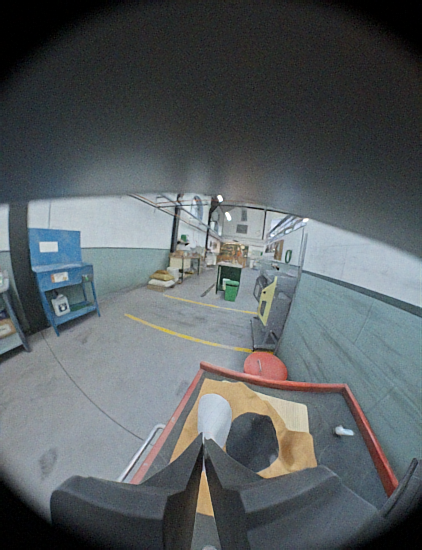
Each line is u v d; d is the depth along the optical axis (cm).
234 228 1205.2
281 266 358.4
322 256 68.7
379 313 25.2
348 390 17.2
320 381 43.6
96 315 138.3
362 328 31.2
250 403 17.8
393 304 20.4
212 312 230.8
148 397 63.1
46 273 61.5
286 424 14.3
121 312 167.8
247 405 17.3
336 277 53.4
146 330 144.1
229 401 18.3
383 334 21.7
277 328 125.4
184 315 204.3
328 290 59.1
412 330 12.6
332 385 20.1
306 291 85.7
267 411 15.9
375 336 24.5
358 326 33.5
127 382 68.6
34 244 57.2
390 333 19.3
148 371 86.7
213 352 130.2
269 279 130.8
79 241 121.3
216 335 163.5
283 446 9.9
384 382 15.0
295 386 22.6
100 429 27.4
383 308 24.0
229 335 166.8
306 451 7.1
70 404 29.3
